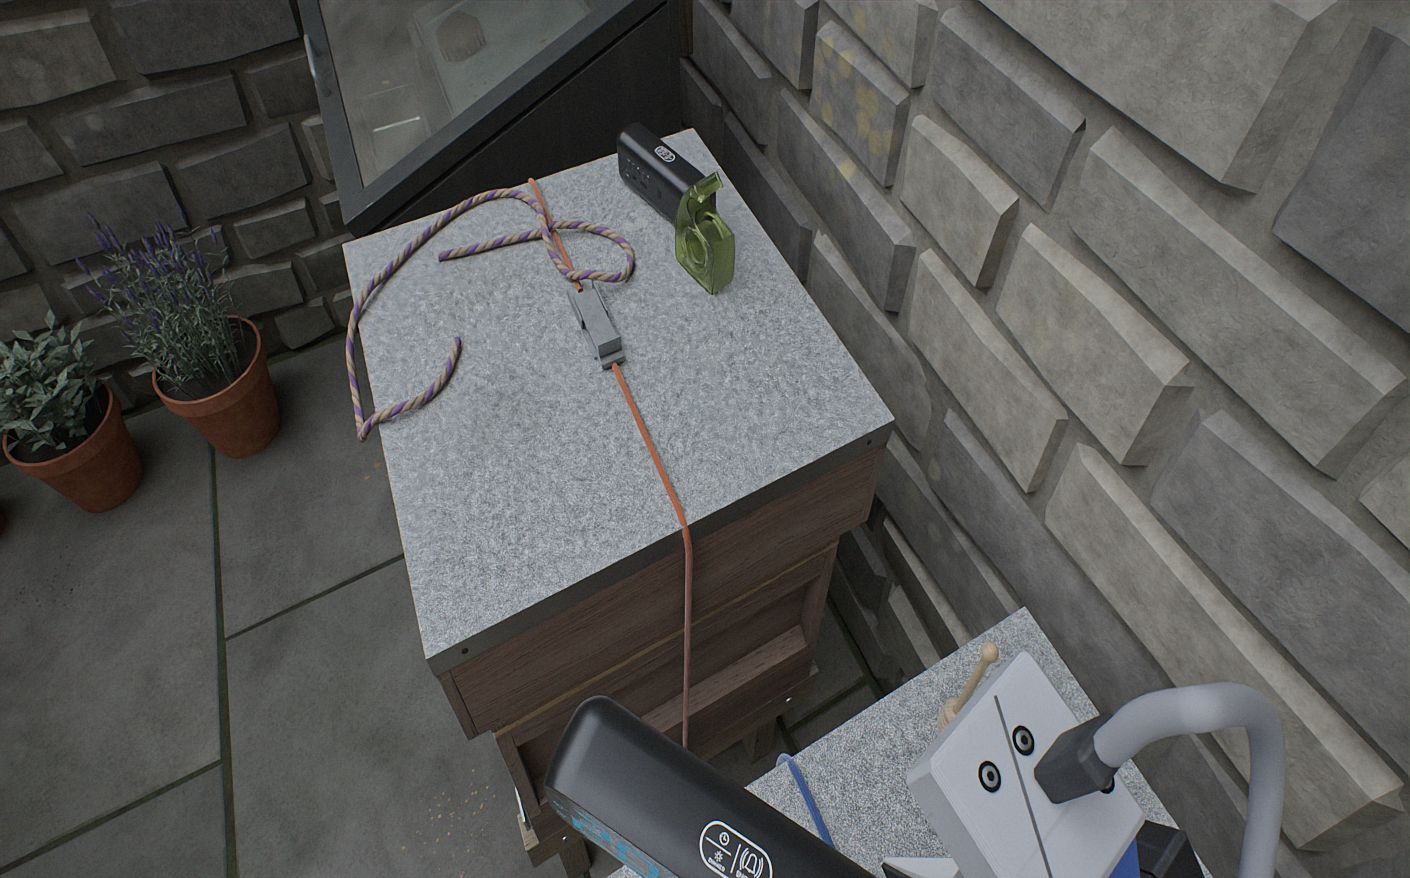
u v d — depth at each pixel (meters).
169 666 1.539
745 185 1.467
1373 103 0.509
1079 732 0.147
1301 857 0.734
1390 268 0.520
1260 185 0.603
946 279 0.991
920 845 0.542
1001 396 0.946
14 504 1.755
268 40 1.577
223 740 1.460
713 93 1.522
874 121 1.030
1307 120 0.561
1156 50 0.635
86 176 1.585
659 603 0.754
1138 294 0.718
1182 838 0.215
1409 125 0.494
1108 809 0.153
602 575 0.672
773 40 1.211
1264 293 0.608
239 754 1.441
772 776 0.568
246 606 1.613
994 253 0.892
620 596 0.710
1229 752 0.757
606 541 0.681
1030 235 0.833
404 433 0.749
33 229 1.581
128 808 1.390
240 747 1.448
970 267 0.923
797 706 1.500
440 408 0.767
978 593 1.103
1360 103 0.516
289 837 1.360
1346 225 0.538
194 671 1.533
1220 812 0.797
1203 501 0.713
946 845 0.159
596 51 1.071
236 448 1.799
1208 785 0.806
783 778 0.567
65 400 1.555
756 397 0.778
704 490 0.713
